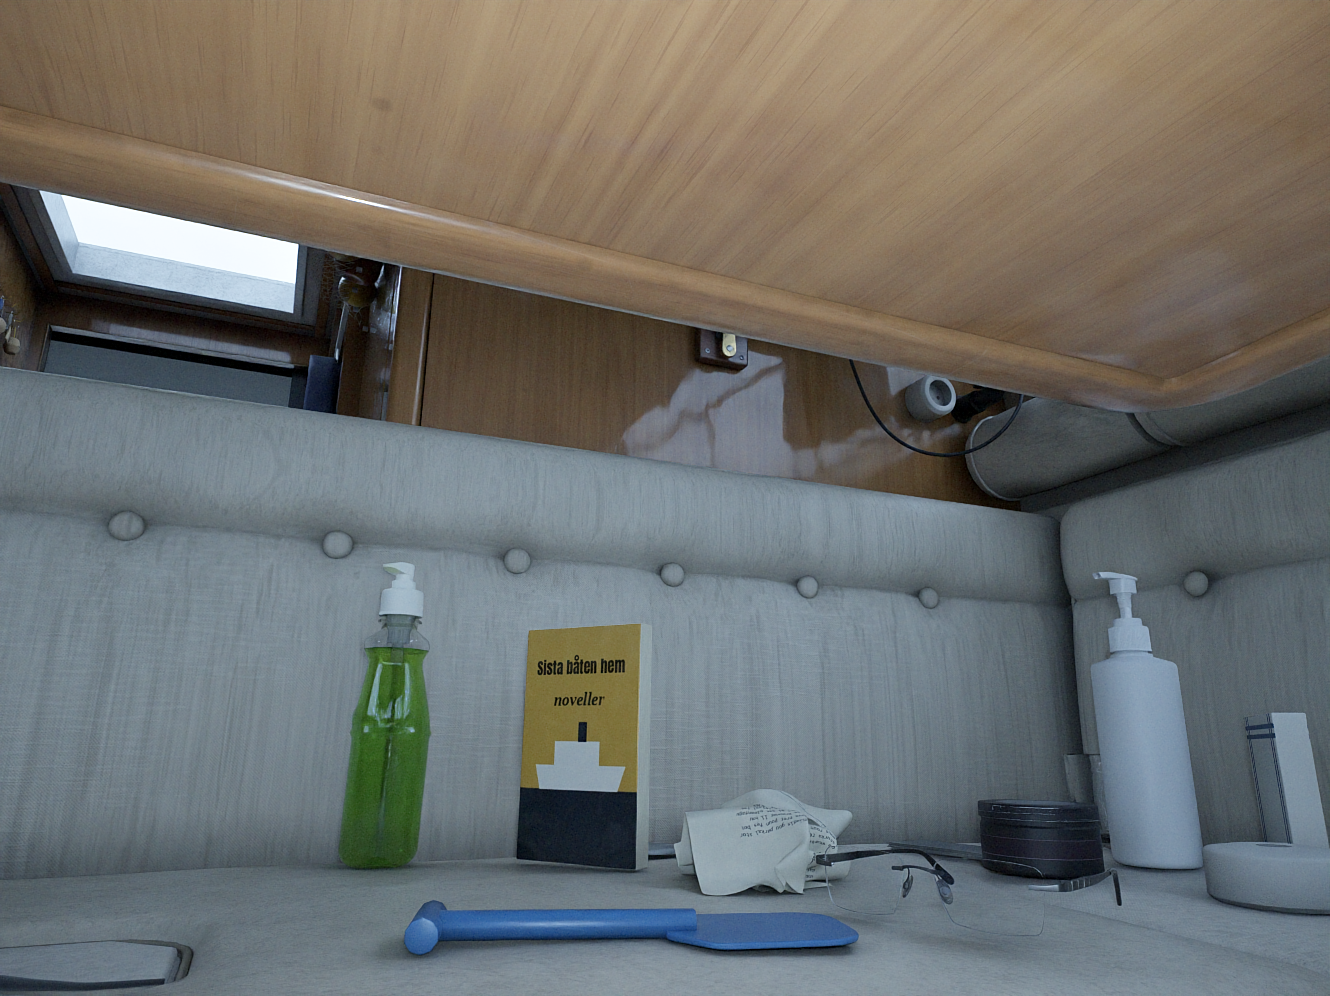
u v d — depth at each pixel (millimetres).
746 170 213
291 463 813
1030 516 1181
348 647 797
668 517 951
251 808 738
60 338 2718
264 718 755
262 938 445
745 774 914
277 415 830
